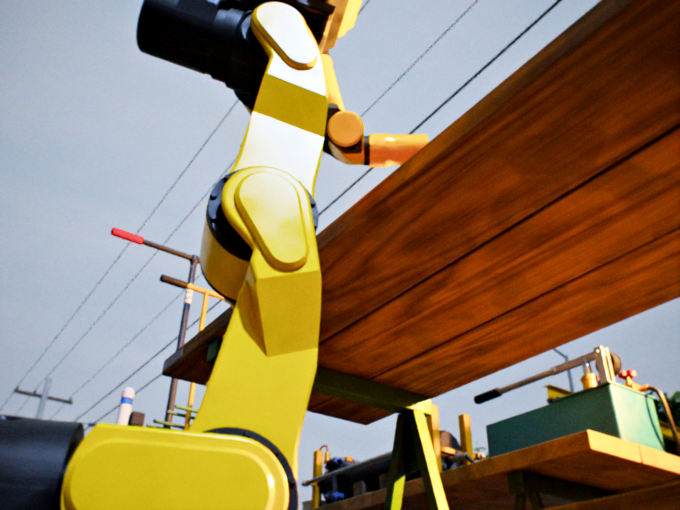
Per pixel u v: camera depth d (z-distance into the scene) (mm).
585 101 845
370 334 1452
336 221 1144
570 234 1103
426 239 1125
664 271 1199
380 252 1163
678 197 1012
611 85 821
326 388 1603
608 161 943
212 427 676
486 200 1028
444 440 2170
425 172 973
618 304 1311
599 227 1084
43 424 641
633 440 1662
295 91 934
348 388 1628
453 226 1090
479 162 951
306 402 717
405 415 1739
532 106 854
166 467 599
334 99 1399
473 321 1388
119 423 2623
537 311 1343
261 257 754
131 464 593
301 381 727
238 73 1018
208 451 616
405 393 1733
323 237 1166
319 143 922
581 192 1006
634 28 748
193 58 1017
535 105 853
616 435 1653
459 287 1265
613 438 1546
